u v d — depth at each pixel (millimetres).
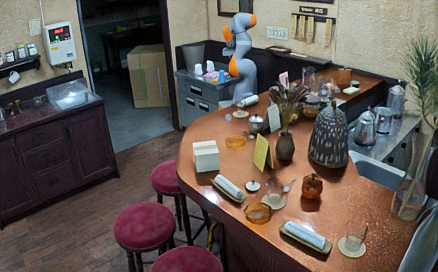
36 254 2194
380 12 2188
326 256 891
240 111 1867
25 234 2388
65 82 2866
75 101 2885
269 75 3309
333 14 2508
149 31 6262
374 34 2297
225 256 1712
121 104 4972
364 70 2480
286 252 919
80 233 2424
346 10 2405
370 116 1816
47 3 2496
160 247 1486
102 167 2968
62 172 2686
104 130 2853
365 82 2287
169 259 1324
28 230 2434
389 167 1640
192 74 3427
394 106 2171
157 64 4474
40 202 2616
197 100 3444
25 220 2549
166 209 1636
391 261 840
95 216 2612
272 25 3053
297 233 949
